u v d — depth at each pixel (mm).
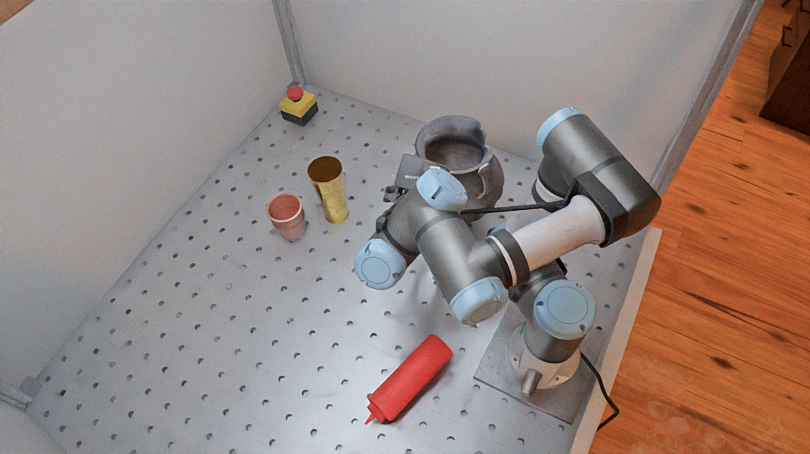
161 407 885
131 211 1014
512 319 934
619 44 832
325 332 954
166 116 1004
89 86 819
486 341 925
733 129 2222
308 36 1219
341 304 986
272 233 1105
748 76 2430
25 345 878
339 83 1300
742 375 1587
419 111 1229
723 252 1862
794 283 1761
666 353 1658
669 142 927
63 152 821
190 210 1141
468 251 555
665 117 891
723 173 2079
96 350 961
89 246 946
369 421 828
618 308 943
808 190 2000
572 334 702
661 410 1551
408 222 606
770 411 1508
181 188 1123
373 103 1294
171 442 852
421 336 939
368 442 835
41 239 840
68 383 916
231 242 1084
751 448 1450
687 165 2115
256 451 835
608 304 949
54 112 778
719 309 1731
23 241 808
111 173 933
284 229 1027
